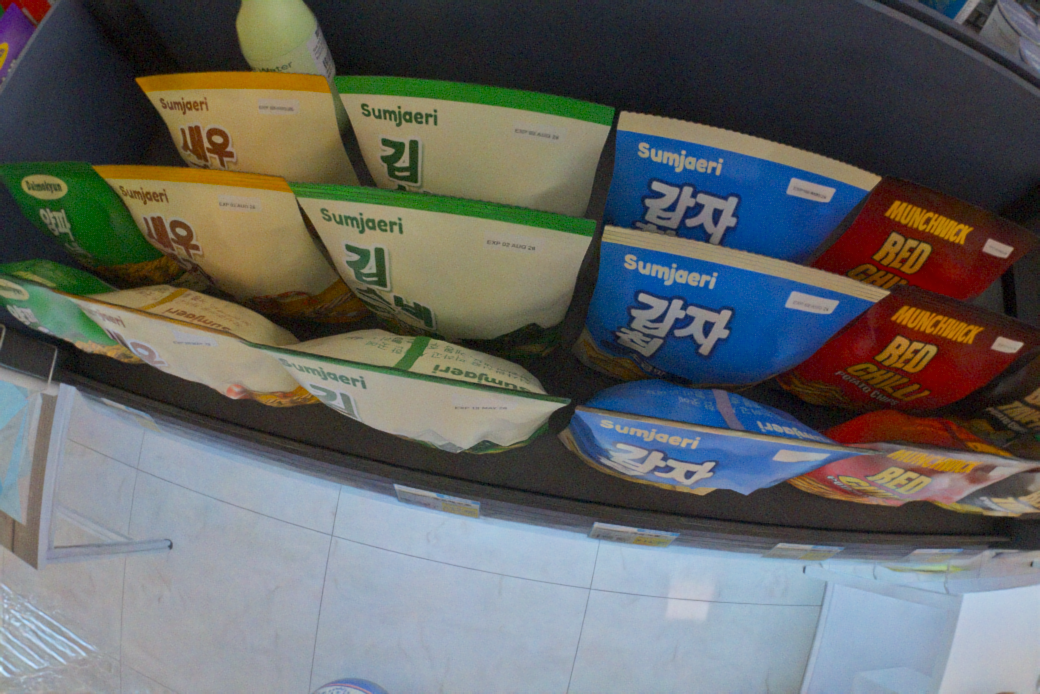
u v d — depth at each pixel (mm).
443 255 296
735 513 431
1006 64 316
